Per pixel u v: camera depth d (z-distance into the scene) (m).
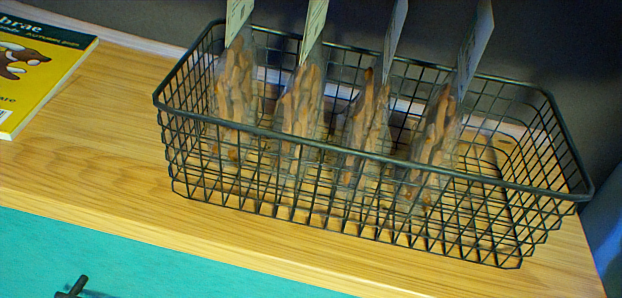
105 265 0.553
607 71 0.762
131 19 0.844
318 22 0.492
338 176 0.461
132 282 0.563
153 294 0.570
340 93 0.745
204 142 0.594
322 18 0.512
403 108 0.740
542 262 0.533
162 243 0.496
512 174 0.613
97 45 0.733
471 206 0.584
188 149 0.585
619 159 0.841
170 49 0.762
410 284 0.480
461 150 0.677
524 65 0.773
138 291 0.572
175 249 0.498
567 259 0.542
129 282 0.565
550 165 0.681
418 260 0.507
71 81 0.651
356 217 0.542
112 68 0.693
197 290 0.551
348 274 0.478
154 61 0.727
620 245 0.785
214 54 0.853
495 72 0.786
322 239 0.508
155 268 0.540
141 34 0.857
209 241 0.483
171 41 0.854
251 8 0.532
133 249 0.527
